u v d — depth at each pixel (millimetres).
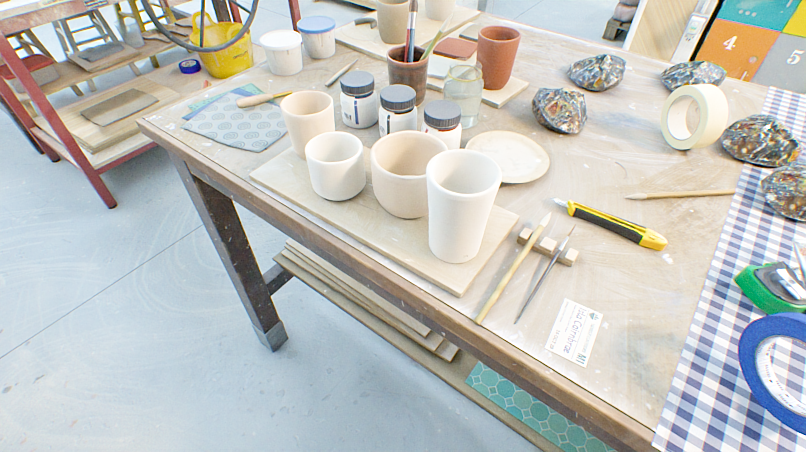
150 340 1520
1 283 1689
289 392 1393
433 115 708
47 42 3237
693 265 604
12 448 1273
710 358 506
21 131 2186
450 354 1090
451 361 1090
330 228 651
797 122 859
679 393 477
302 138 695
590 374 492
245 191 718
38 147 2241
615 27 3233
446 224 530
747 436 446
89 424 1321
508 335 527
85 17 3580
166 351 1491
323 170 624
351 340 1524
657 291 573
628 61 1046
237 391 1395
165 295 1653
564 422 985
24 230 1888
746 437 445
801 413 426
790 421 438
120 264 1758
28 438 1292
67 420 1329
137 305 1621
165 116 866
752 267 560
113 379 1421
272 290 1346
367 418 1337
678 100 780
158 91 2196
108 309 1608
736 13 2214
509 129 839
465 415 1345
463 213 506
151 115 870
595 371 495
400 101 738
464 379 1057
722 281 584
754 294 549
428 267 585
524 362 503
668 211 680
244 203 816
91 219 1937
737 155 763
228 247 1091
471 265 587
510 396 1026
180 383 1412
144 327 1556
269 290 1333
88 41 2617
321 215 654
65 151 1943
